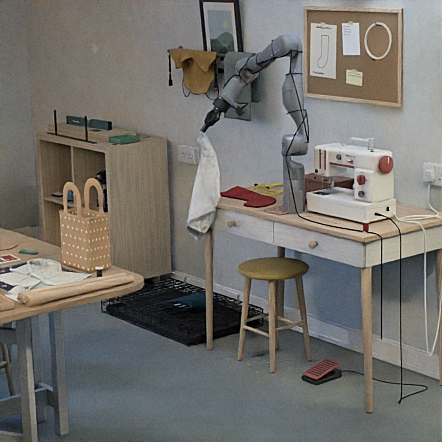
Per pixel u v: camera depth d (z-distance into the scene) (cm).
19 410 458.5
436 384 505.6
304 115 497.0
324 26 534.3
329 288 561.0
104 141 631.3
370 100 518.5
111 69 677.8
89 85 699.0
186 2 612.8
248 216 511.9
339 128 538.4
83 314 616.6
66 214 420.2
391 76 507.1
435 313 510.0
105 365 539.4
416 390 499.4
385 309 533.6
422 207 506.1
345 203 482.5
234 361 540.3
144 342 569.9
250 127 588.1
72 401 497.0
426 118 496.4
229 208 519.5
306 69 547.4
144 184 633.9
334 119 540.0
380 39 508.7
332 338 562.7
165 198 644.3
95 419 477.2
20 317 372.2
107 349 561.2
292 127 563.5
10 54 742.5
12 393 494.8
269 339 522.9
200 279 640.6
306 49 545.4
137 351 557.3
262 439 453.5
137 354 553.1
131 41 657.6
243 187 600.0
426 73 492.4
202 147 523.6
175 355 550.4
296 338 570.0
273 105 571.8
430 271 508.4
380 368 526.5
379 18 507.2
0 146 748.2
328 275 560.1
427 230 482.1
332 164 491.7
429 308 512.3
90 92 699.3
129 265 636.0
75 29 701.3
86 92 702.8
